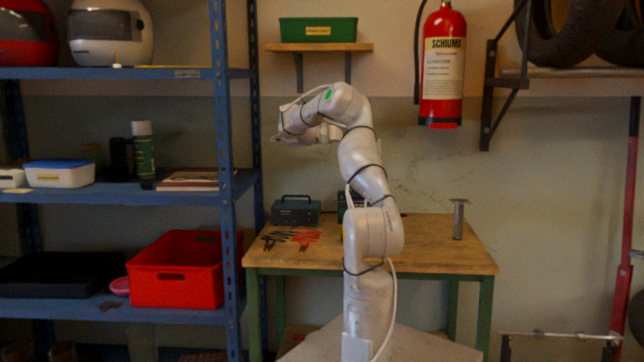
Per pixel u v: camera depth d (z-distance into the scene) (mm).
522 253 1837
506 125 1735
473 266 1323
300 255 1403
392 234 816
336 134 1599
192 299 1543
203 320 1517
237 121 1814
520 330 1908
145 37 1527
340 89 1115
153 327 2044
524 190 1782
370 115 1117
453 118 1584
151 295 1552
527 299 1877
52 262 1903
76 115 1861
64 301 1612
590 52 1243
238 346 1526
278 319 1933
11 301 1615
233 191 1436
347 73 1674
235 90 1788
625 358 1897
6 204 1971
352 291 848
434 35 1538
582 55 1256
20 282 1752
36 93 1855
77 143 1887
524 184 1777
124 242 1966
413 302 1919
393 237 816
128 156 1703
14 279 1777
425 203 1825
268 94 1781
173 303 1552
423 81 1602
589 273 1833
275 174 1848
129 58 1493
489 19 1660
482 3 1651
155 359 1955
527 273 1853
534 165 1759
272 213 1666
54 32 1582
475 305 1900
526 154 1752
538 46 1424
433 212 1830
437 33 1531
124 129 1858
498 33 1555
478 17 1662
